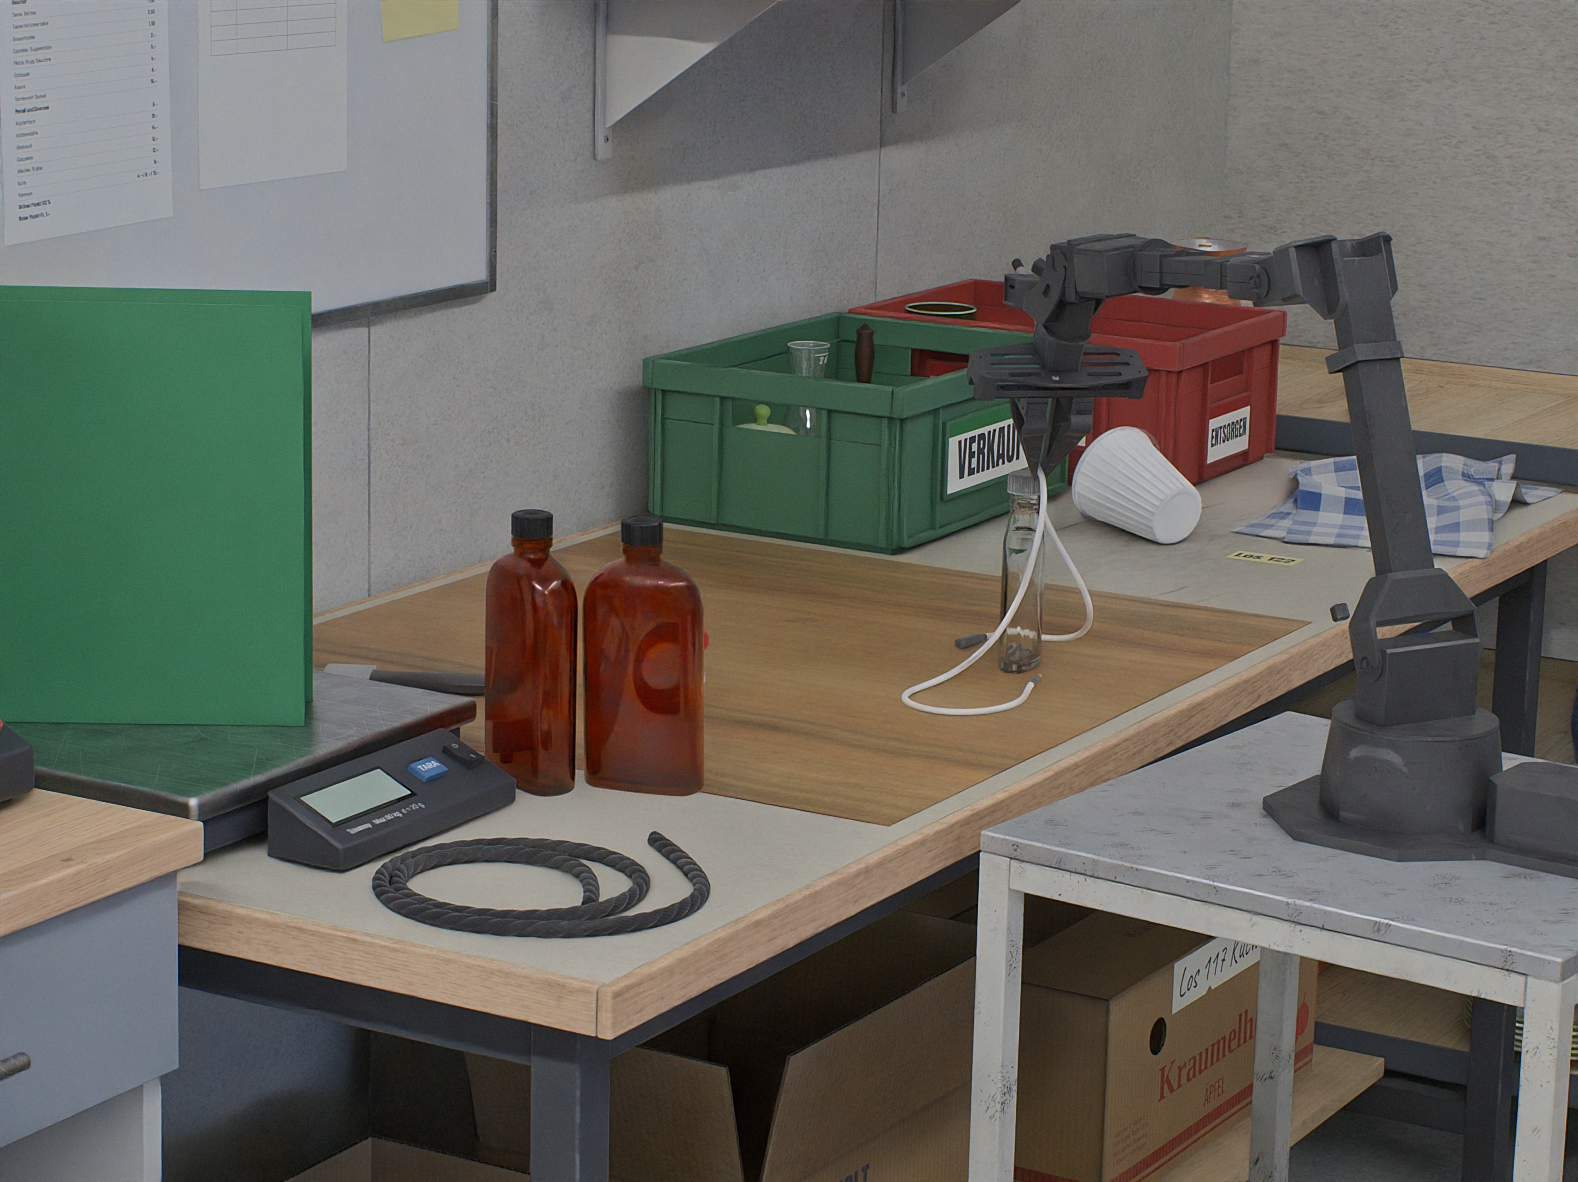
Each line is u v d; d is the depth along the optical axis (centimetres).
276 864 275.7
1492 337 507.6
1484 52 501.2
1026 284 329.4
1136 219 499.8
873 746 310.6
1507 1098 432.7
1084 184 485.0
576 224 385.1
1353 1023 470.3
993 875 285.0
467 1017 262.5
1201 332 437.7
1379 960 267.0
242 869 274.3
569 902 268.6
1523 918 267.3
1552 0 495.4
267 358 283.4
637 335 397.8
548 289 382.2
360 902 267.5
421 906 263.1
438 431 368.9
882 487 379.6
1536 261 502.7
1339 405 472.5
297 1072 362.7
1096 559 382.5
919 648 343.6
